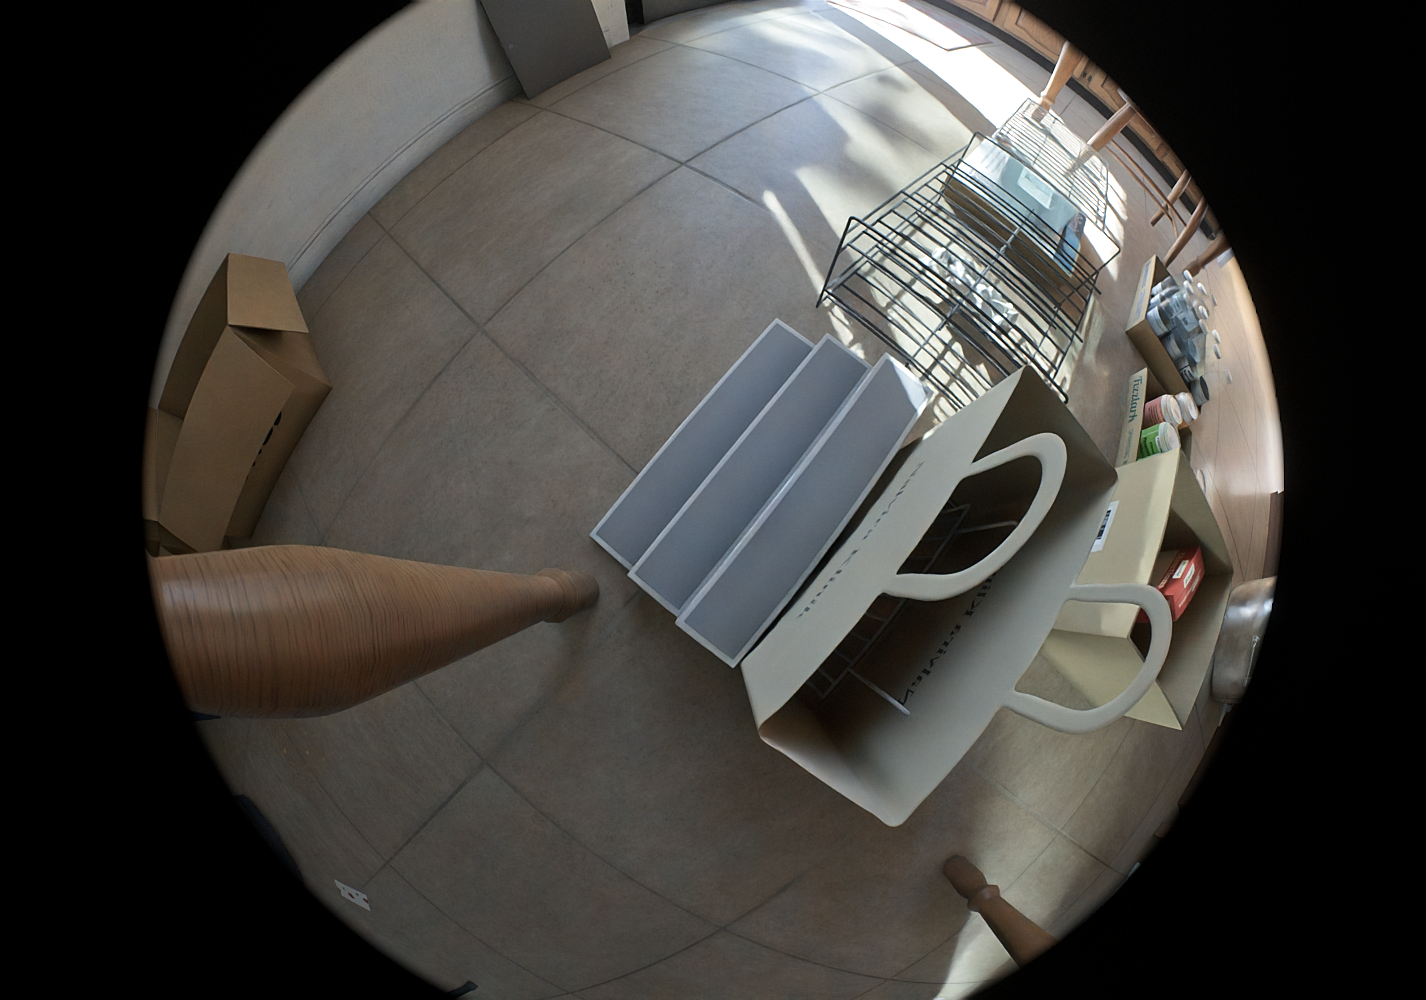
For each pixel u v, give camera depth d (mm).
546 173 655
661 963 417
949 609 418
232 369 333
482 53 536
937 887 440
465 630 200
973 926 407
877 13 867
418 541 541
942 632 396
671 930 436
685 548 484
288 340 496
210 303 356
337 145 449
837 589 344
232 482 397
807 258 613
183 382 365
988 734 492
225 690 51
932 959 392
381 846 440
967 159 611
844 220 628
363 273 629
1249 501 544
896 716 350
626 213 630
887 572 270
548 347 588
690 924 439
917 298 580
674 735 502
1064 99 844
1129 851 387
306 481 557
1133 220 693
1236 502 544
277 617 80
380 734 488
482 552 540
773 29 788
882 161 662
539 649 519
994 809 466
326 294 626
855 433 459
